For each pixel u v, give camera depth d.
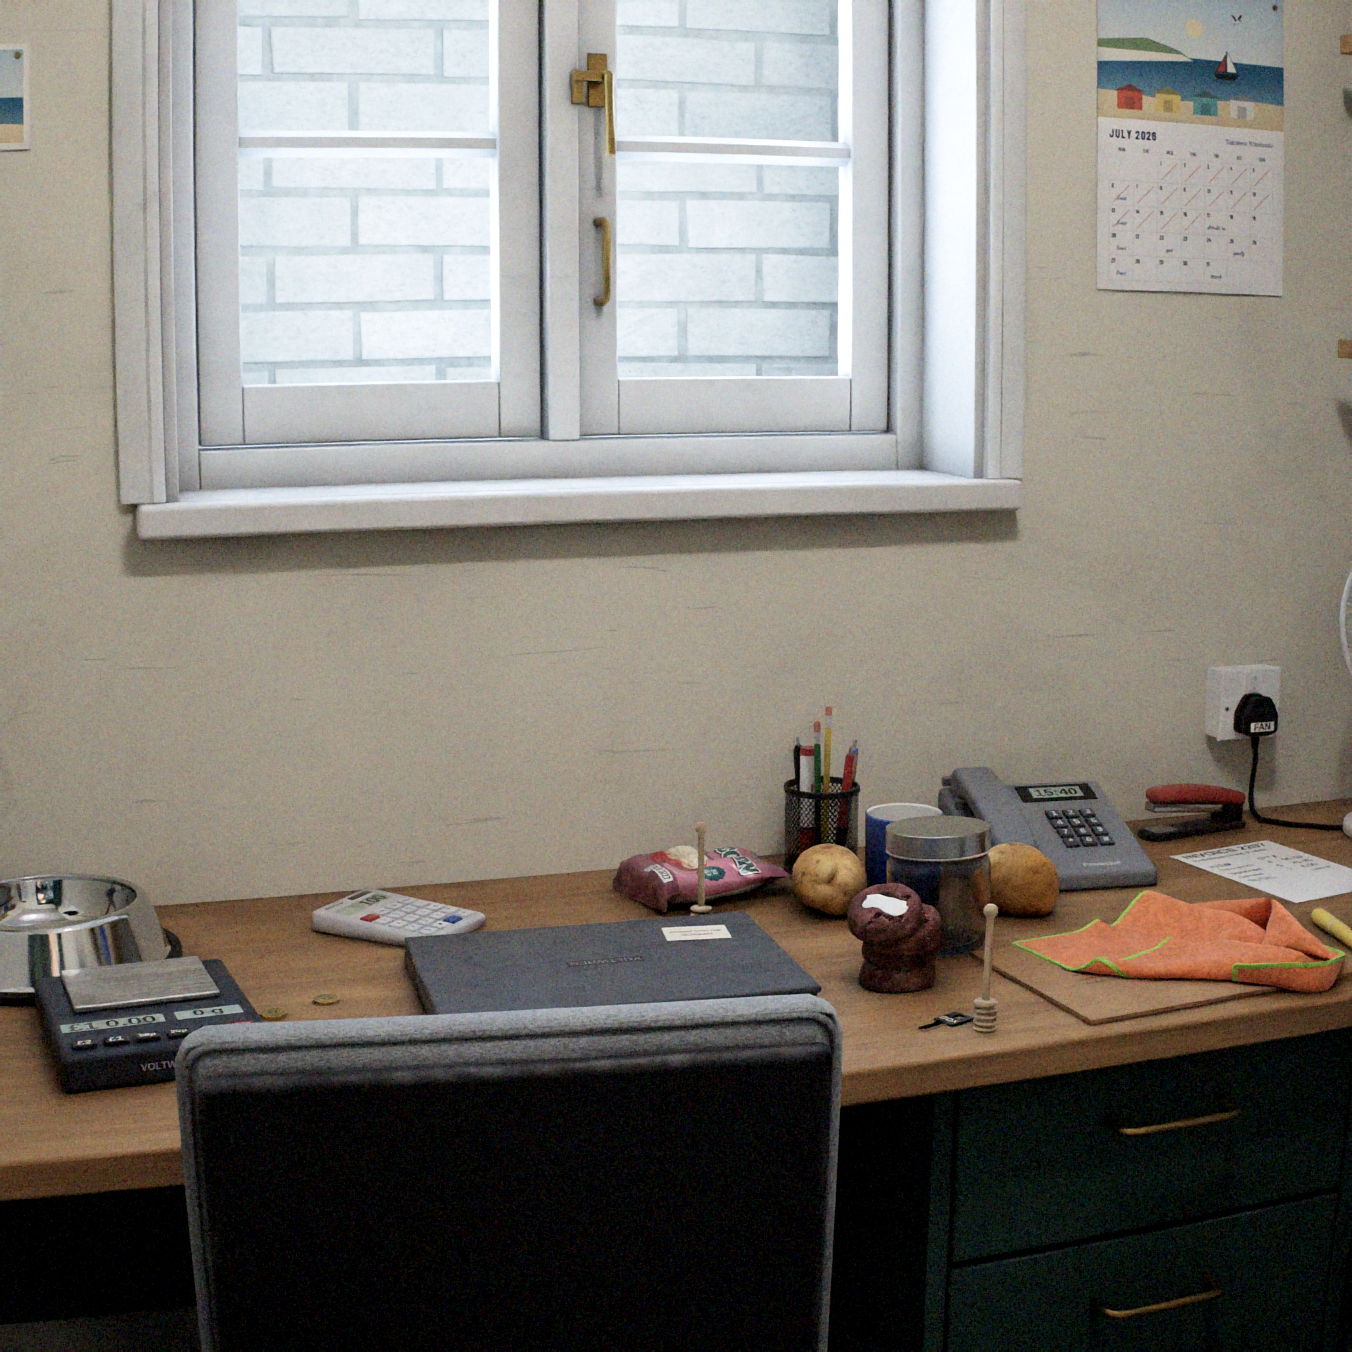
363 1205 1.222
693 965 1.752
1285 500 2.363
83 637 1.951
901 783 2.262
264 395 2.126
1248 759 2.408
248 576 1.994
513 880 2.118
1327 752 2.446
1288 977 1.731
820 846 1.985
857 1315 1.838
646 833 2.175
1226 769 2.400
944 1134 1.659
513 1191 1.237
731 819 2.204
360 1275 1.234
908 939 1.738
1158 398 2.284
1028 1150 1.687
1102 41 2.182
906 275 2.309
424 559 2.047
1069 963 1.813
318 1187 1.213
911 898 1.749
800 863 1.978
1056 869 2.072
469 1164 1.227
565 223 2.174
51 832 1.973
